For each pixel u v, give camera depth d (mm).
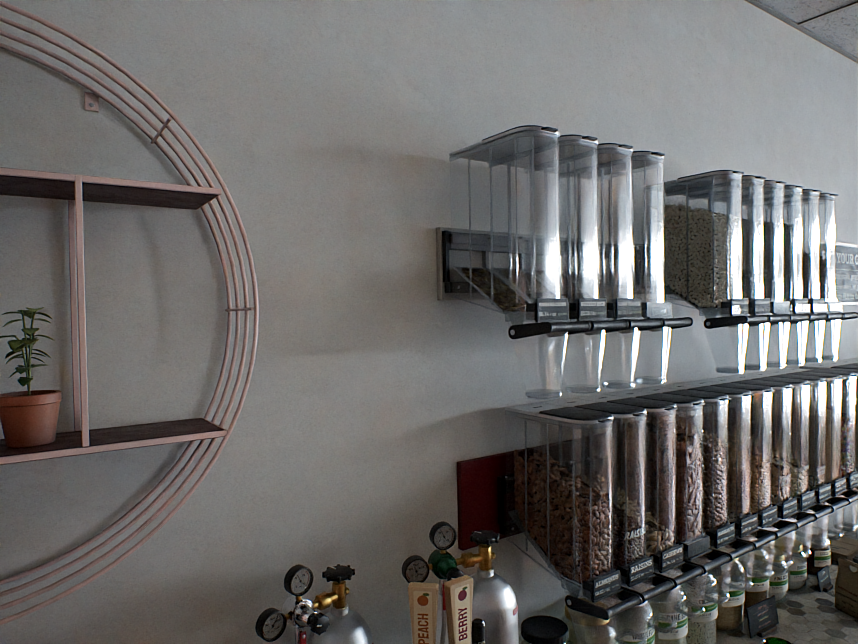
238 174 1184
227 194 1003
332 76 1299
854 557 2409
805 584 2232
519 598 1615
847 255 2788
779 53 2433
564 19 1710
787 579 2152
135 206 1078
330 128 1296
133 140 1076
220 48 1163
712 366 2148
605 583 1335
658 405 1477
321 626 1054
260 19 1208
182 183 1124
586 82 1763
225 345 1170
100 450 898
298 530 1257
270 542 1222
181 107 1122
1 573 965
